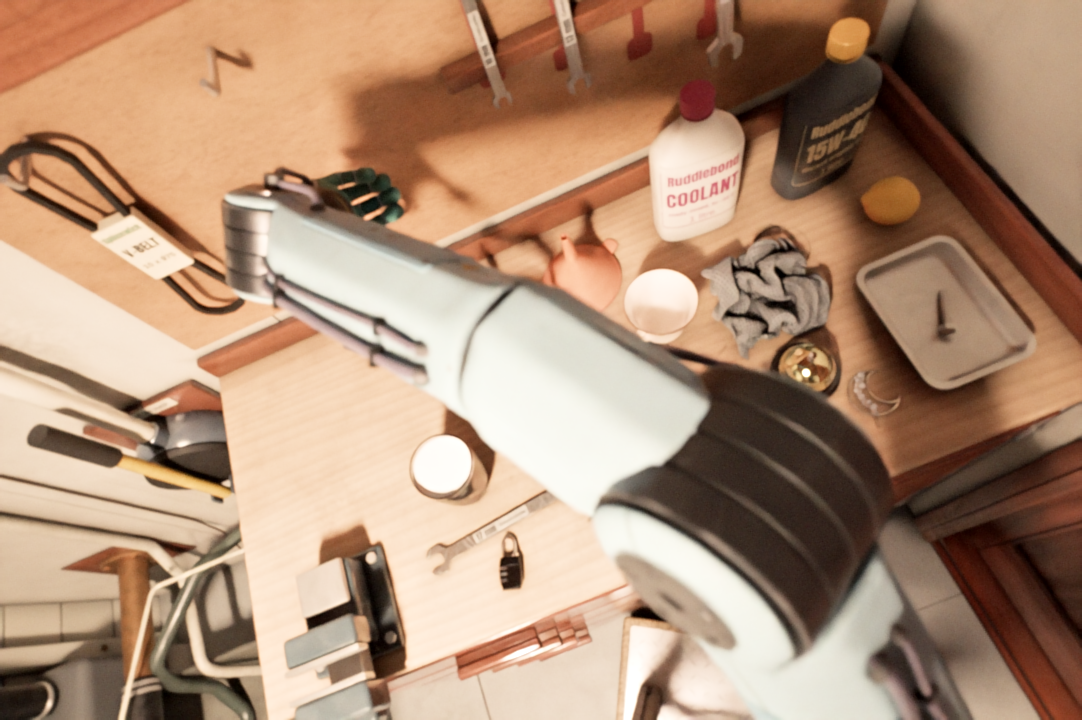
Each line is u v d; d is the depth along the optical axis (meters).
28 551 1.360
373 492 0.887
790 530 0.229
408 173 0.788
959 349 0.777
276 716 0.805
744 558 0.223
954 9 0.798
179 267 0.744
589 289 0.890
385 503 0.877
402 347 0.331
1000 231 0.797
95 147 0.623
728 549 0.224
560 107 0.780
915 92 0.927
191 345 0.932
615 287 0.909
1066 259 0.791
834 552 0.236
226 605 1.845
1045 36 0.695
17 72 0.382
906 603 0.278
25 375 0.830
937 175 0.868
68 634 1.655
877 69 0.747
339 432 0.934
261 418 0.974
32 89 0.558
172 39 0.562
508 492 0.843
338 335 0.361
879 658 0.263
